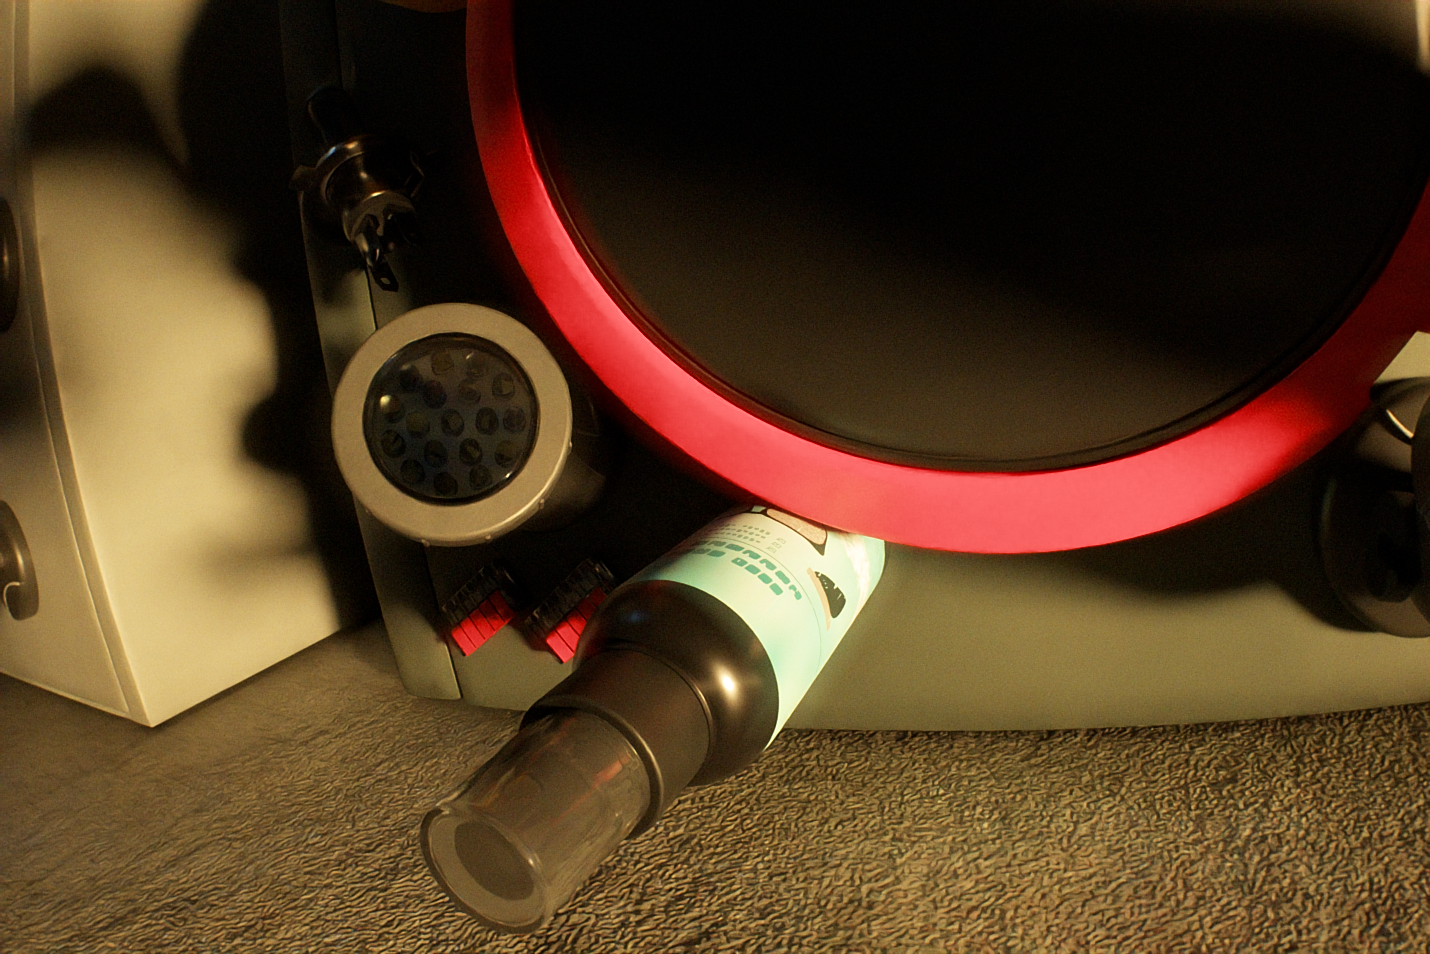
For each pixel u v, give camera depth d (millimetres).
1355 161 117
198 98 342
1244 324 132
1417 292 117
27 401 297
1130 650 200
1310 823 149
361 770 261
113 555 298
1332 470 164
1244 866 144
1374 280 121
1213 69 124
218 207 357
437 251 257
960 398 156
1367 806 147
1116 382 144
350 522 428
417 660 302
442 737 281
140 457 315
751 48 156
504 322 198
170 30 322
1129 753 199
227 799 245
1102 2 128
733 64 158
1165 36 126
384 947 168
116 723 320
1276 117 121
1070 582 203
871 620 227
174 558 327
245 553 364
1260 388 133
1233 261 130
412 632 300
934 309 154
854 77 149
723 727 133
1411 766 153
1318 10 112
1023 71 137
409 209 230
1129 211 136
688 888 182
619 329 180
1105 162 136
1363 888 124
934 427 159
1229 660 190
